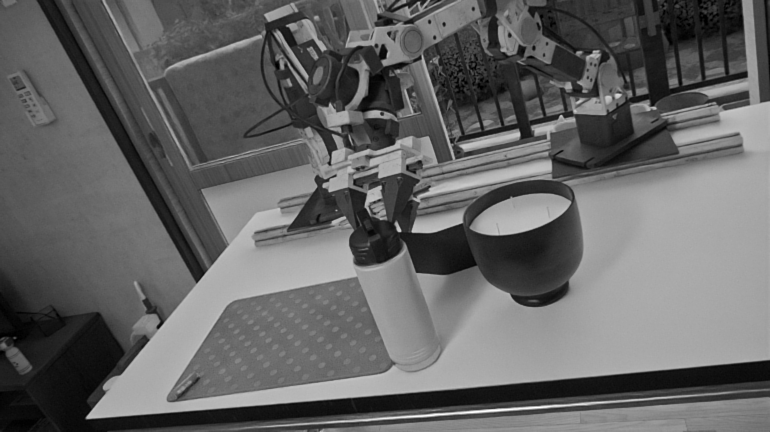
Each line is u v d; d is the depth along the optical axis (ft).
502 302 2.939
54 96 5.853
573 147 3.899
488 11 2.932
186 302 4.120
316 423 2.889
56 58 5.622
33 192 6.590
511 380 2.454
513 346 2.632
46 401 6.401
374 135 2.675
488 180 4.247
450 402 2.571
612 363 2.352
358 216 2.627
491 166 4.395
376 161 2.622
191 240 6.511
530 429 5.322
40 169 6.390
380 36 2.625
